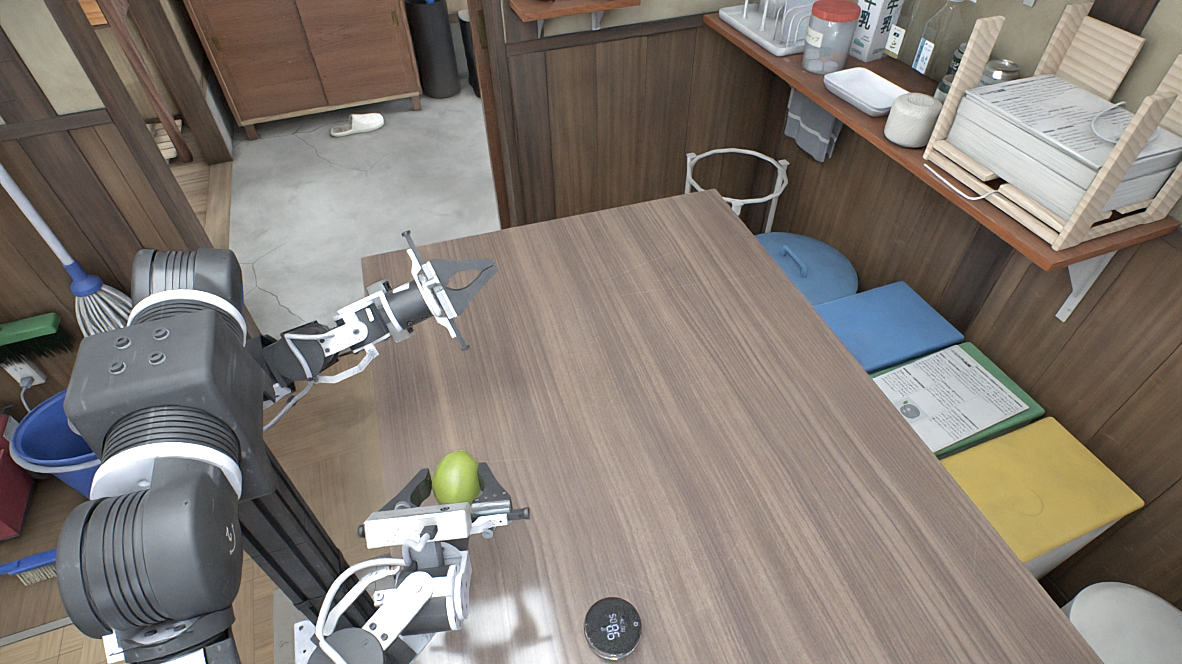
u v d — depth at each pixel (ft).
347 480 6.090
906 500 2.921
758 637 2.504
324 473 6.146
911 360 4.999
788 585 2.649
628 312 3.815
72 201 5.093
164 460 1.548
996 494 4.065
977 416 4.477
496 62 5.661
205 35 9.472
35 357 5.896
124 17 8.965
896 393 4.629
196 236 5.768
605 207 7.189
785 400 3.337
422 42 11.048
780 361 3.530
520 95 5.894
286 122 11.188
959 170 3.853
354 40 10.223
